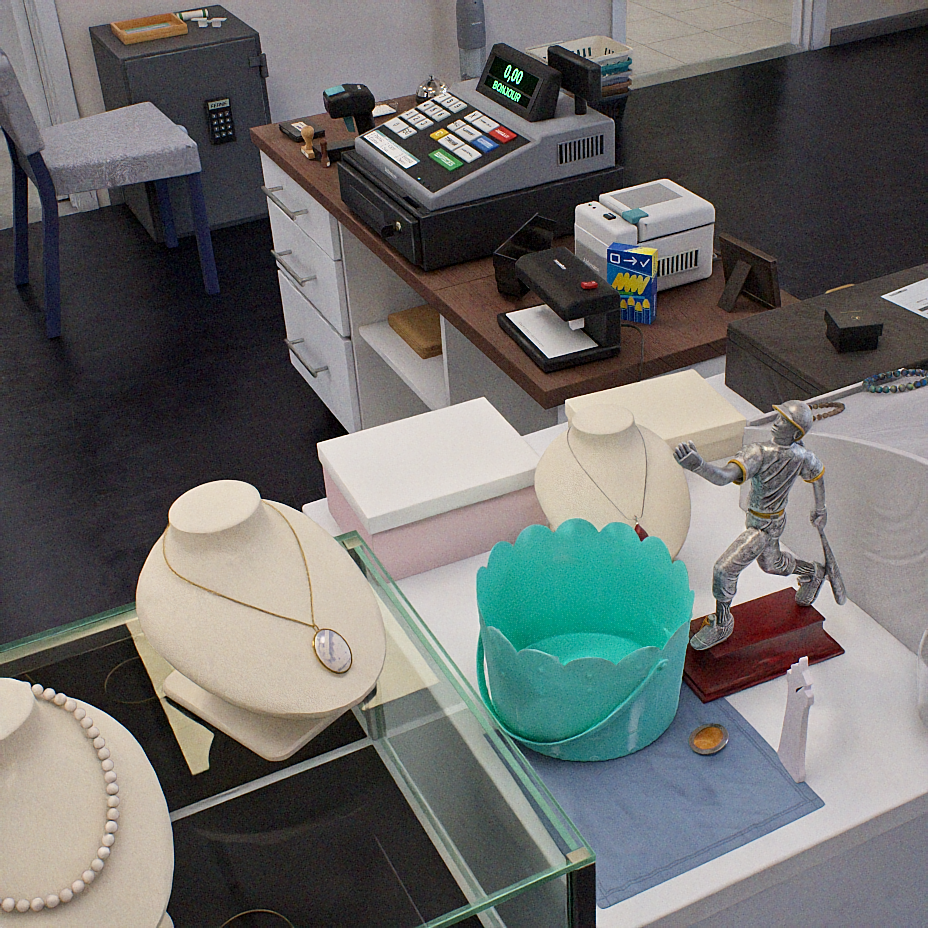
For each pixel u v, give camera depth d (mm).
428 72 4947
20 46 4418
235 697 840
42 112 4530
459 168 2364
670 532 1294
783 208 4310
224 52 4142
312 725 896
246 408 3443
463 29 4789
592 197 2450
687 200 2227
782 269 3942
